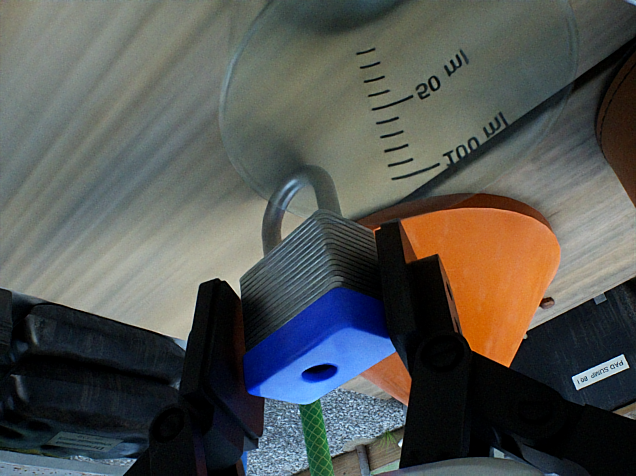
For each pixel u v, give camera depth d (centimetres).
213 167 19.1
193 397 14.8
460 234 21.7
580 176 22.2
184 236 21.6
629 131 17.4
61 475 125.4
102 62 15.3
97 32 14.6
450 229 21.6
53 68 15.2
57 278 22.5
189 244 22.1
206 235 21.8
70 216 19.9
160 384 158.1
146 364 159.2
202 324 16.2
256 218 21.4
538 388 11.9
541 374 222.2
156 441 14.4
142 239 21.4
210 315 16.5
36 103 16.0
